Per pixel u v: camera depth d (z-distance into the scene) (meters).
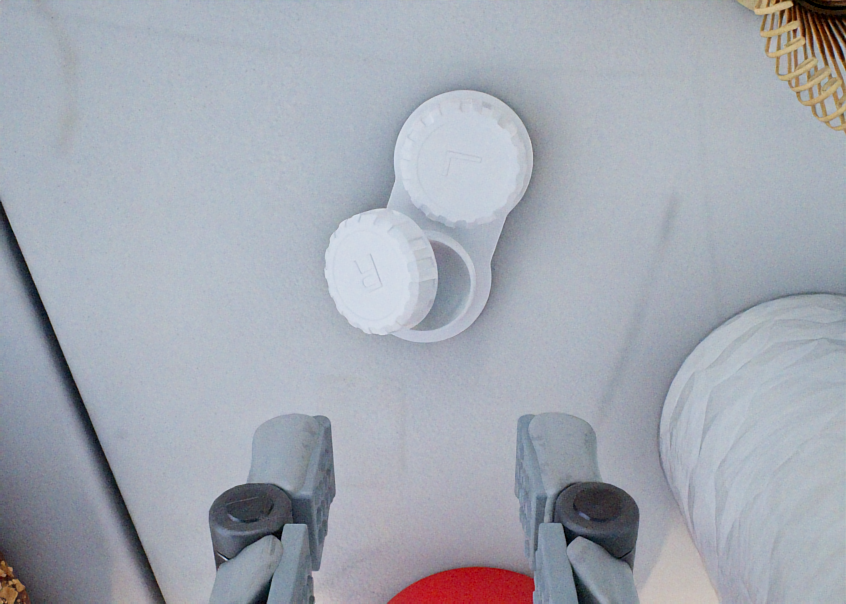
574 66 0.261
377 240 0.259
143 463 0.300
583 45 0.259
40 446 0.300
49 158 0.274
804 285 0.276
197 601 0.314
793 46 0.156
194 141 0.271
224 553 0.155
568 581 0.144
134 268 0.282
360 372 0.289
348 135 0.269
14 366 0.293
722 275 0.276
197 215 0.277
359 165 0.271
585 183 0.270
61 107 0.270
